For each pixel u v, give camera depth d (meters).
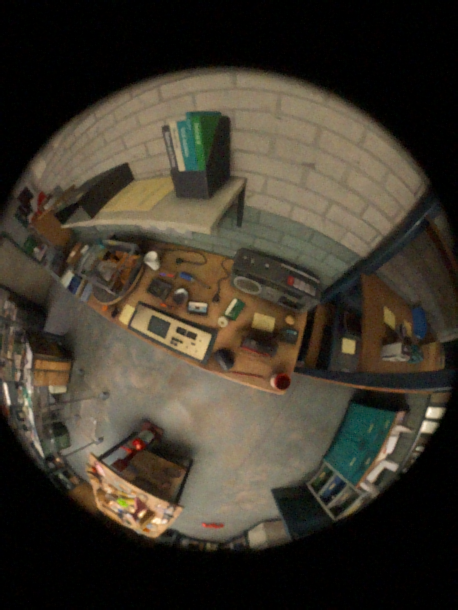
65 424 0.994
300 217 0.415
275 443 1.124
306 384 1.329
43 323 1.557
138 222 0.301
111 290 0.637
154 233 0.826
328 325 0.726
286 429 1.176
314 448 1.032
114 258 0.709
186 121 0.102
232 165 0.317
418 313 0.280
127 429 1.165
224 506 0.715
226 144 0.214
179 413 1.274
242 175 0.343
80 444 0.910
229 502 0.758
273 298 0.677
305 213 0.389
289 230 0.497
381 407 0.743
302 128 0.120
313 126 0.099
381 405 0.845
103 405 1.243
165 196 0.319
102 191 0.302
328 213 0.339
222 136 0.179
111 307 0.736
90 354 1.452
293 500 0.529
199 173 0.229
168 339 0.667
